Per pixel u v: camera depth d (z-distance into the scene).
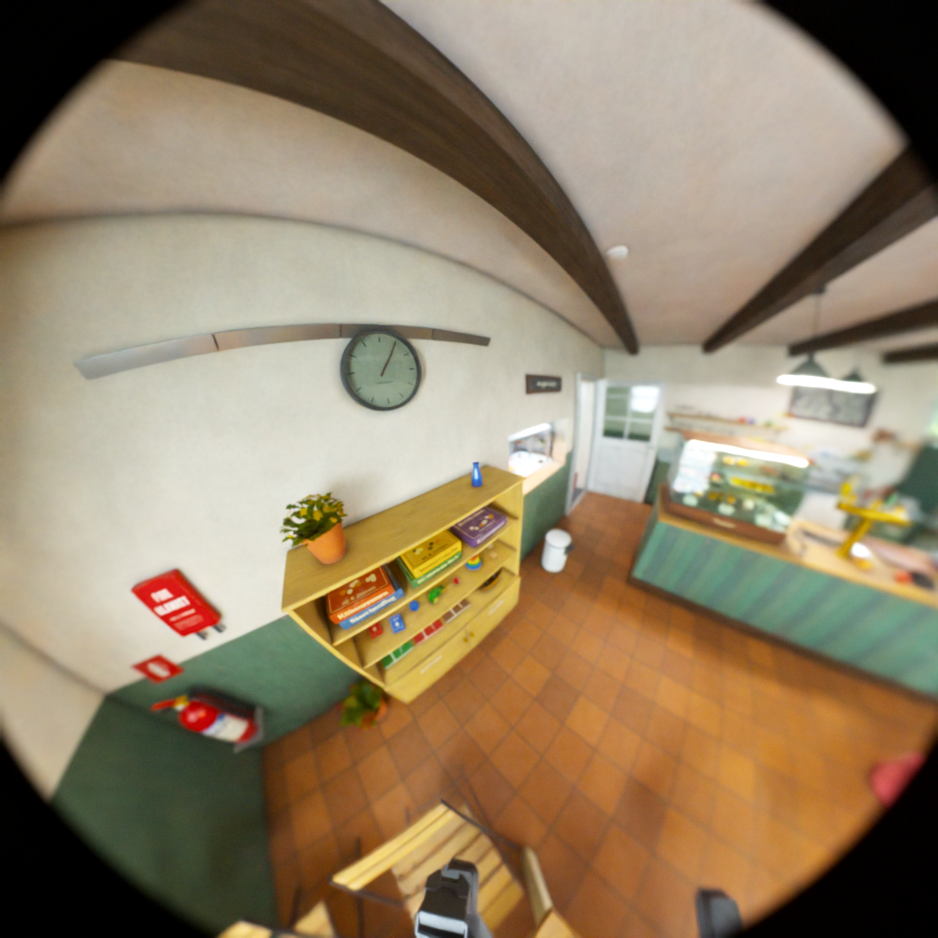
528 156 0.239
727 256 0.398
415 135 0.157
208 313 0.291
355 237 0.492
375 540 0.667
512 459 2.668
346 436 0.699
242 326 0.371
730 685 0.478
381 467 0.828
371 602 0.630
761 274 0.383
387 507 0.884
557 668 1.020
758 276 0.405
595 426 3.004
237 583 0.460
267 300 0.395
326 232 0.423
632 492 2.790
